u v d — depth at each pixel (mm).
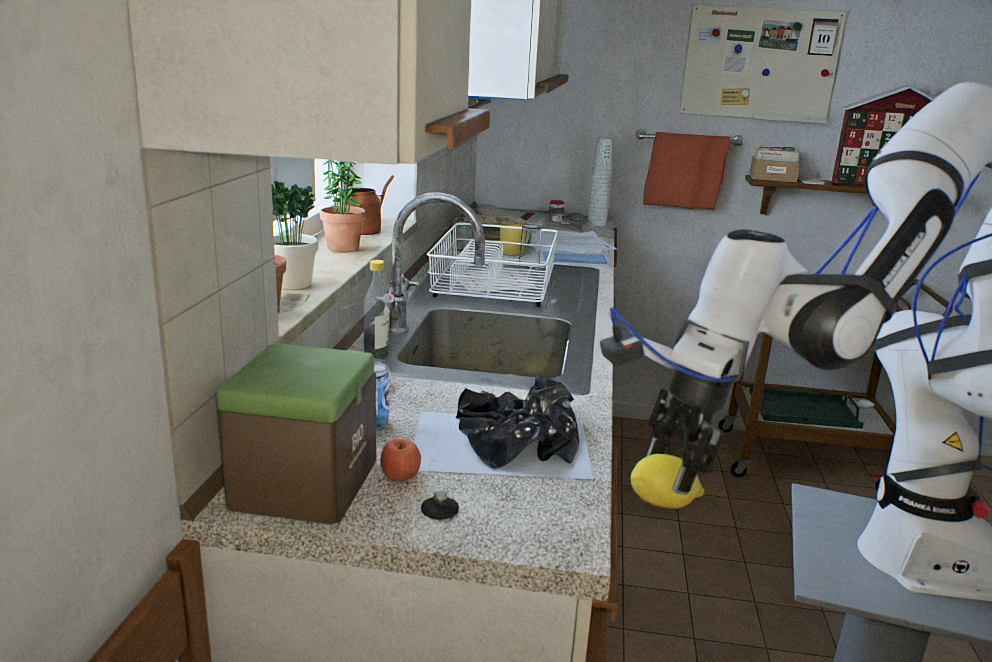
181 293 1025
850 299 906
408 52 836
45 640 827
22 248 741
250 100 877
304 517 1092
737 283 954
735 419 3405
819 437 2968
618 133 3136
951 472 1114
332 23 836
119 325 907
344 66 849
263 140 890
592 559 1047
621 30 3007
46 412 796
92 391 868
